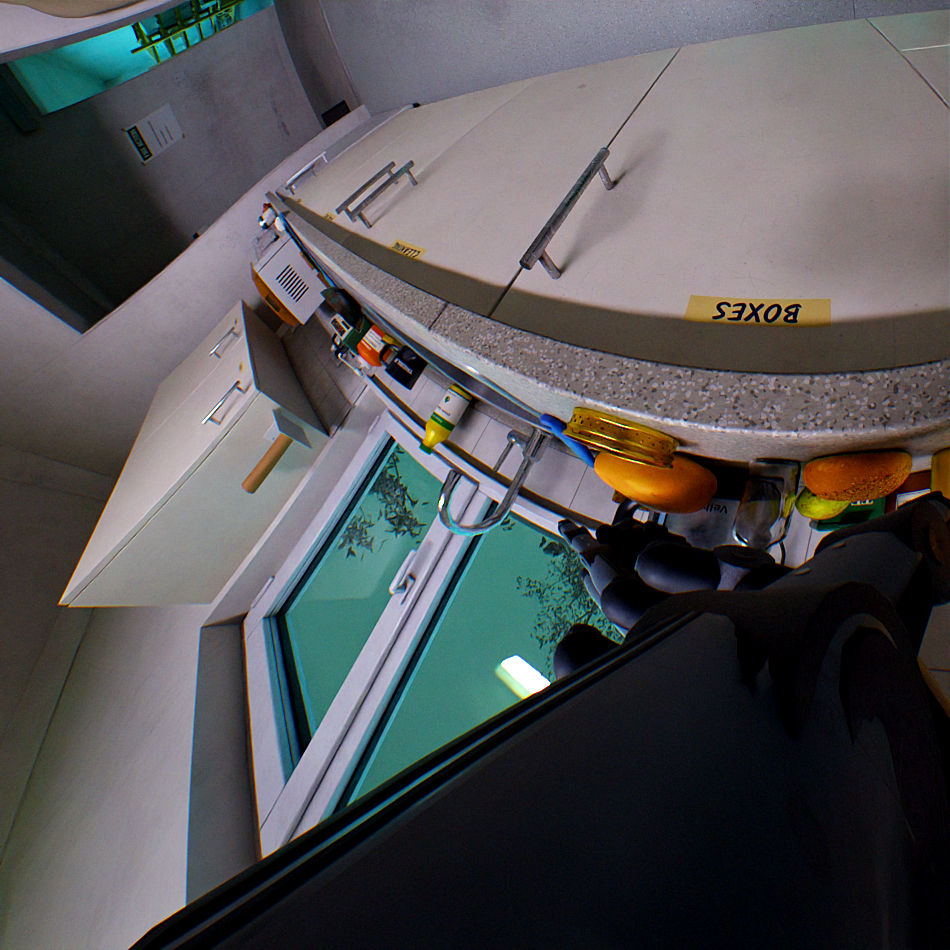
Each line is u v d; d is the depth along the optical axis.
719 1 0.903
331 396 0.544
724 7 0.907
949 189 0.237
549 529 0.360
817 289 0.209
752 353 0.182
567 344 0.195
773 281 0.227
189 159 0.841
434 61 1.308
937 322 0.151
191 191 0.822
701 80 0.615
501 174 0.495
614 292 0.255
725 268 0.250
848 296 0.195
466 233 0.374
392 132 1.026
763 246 0.259
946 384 0.103
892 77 0.435
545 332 0.229
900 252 0.208
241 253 0.739
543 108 0.724
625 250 0.295
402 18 1.246
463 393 0.579
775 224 0.276
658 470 0.181
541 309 0.251
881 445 0.116
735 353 0.185
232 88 1.293
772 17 0.885
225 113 1.220
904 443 0.113
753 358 0.178
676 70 0.702
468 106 0.968
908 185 0.261
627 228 0.322
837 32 0.661
